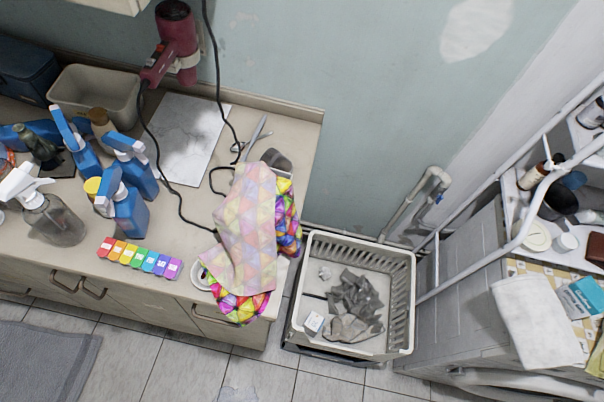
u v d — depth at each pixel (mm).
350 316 1281
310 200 1433
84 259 744
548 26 681
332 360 1483
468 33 723
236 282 723
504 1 659
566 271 912
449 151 1030
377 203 1351
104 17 871
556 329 743
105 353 1430
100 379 1382
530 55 736
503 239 942
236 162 752
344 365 1521
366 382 1498
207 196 858
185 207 836
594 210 916
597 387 943
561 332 740
